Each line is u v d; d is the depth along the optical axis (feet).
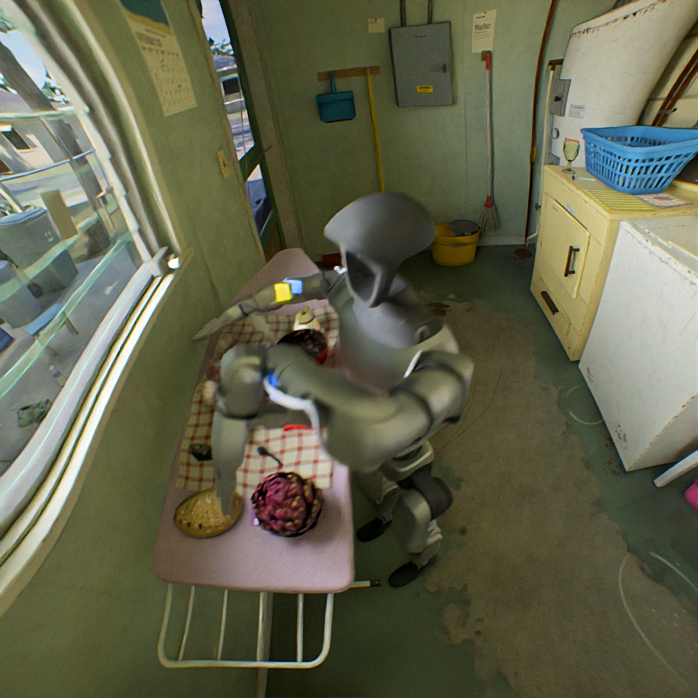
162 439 2.573
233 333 3.321
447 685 3.081
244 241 4.943
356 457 1.128
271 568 1.798
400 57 5.961
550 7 5.548
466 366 1.556
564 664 3.085
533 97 6.652
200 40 3.362
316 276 2.886
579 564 3.724
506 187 8.314
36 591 1.318
